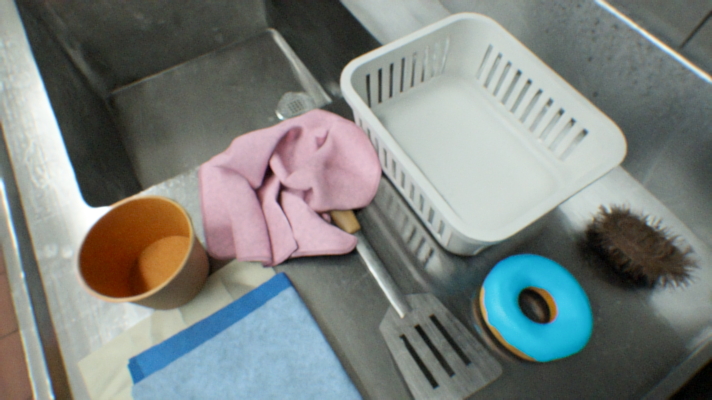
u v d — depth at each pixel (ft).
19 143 1.604
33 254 1.377
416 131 1.625
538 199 1.478
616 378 1.200
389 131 1.625
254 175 1.430
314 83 2.983
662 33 1.255
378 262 1.347
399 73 1.557
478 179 1.518
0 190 1.457
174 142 2.726
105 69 2.781
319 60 2.727
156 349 1.206
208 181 1.512
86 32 2.537
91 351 1.234
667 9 1.212
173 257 1.351
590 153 1.362
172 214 1.272
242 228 1.371
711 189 1.300
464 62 1.675
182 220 1.277
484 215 1.447
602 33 1.366
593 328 1.268
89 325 1.271
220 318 1.241
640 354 1.232
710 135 1.226
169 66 3.029
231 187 1.411
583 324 1.175
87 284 1.082
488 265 1.366
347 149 1.572
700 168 1.298
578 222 1.443
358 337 1.255
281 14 2.967
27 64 1.811
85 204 1.486
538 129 1.519
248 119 2.821
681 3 1.174
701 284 1.336
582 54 1.468
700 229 1.397
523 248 1.396
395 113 1.669
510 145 1.593
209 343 1.177
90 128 2.133
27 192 1.498
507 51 1.487
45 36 2.251
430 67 1.635
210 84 2.977
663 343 1.247
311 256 1.381
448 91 1.727
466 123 1.645
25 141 1.609
